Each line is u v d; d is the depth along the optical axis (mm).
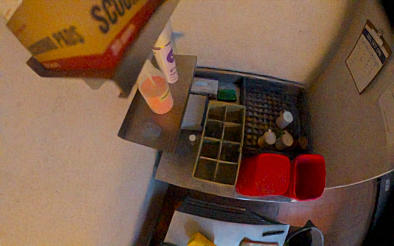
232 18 602
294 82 757
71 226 273
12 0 70
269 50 664
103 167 411
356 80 238
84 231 319
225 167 718
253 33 624
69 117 280
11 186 142
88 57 139
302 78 692
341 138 345
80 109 307
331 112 463
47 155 229
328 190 822
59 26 103
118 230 525
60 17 92
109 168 441
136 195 676
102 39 122
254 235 440
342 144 328
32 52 159
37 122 206
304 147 532
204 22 686
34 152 200
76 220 294
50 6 81
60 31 109
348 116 310
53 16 91
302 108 691
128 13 147
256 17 537
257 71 840
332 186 312
